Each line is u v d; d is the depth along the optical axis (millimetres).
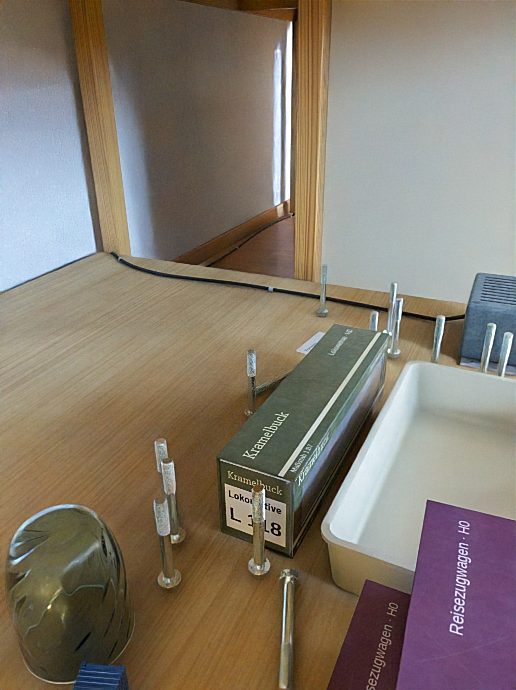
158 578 430
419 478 542
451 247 976
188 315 919
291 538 454
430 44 860
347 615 410
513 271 949
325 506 513
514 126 859
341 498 437
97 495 529
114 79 1243
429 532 285
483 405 619
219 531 486
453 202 943
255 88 1885
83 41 1062
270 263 1729
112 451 590
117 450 591
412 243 1001
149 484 542
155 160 1437
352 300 972
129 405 671
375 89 920
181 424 634
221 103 1694
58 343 828
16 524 495
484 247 953
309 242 1041
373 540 471
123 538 479
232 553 463
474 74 853
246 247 1889
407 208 979
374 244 1031
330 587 432
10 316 921
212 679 367
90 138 1148
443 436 604
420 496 519
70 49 1111
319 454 470
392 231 1007
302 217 1026
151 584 436
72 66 1123
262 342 825
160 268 1141
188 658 381
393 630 317
